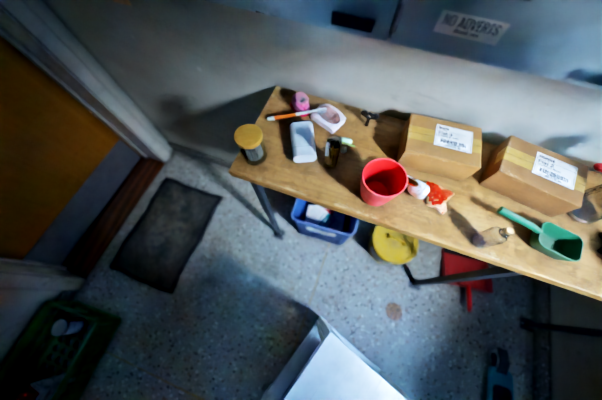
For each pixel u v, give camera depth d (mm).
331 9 313
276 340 1215
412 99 670
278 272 1343
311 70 703
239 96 924
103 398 1132
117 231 1442
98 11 794
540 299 1239
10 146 1001
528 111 586
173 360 1187
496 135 677
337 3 305
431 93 634
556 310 1153
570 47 263
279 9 337
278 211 1482
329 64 665
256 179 667
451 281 967
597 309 993
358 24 298
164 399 1128
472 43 291
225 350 1201
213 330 1236
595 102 519
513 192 612
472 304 1269
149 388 1145
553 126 597
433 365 1167
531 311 1253
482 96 594
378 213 624
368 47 586
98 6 775
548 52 273
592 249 582
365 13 303
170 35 776
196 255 1384
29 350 1124
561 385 1029
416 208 628
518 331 1218
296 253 1382
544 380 1090
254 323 1246
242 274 1341
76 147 1235
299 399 569
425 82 613
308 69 704
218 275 1340
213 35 716
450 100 633
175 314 1267
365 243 1400
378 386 577
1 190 1018
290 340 1215
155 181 1573
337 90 734
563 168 583
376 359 1179
